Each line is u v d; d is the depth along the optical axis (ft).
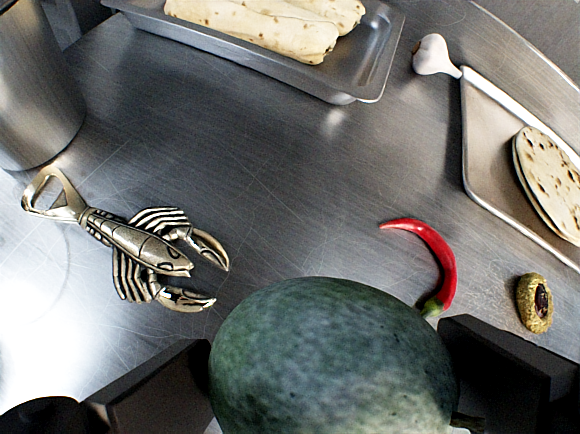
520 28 0.980
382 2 1.064
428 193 0.792
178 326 0.508
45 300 0.454
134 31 0.828
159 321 0.503
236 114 0.752
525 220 0.863
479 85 1.171
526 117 1.169
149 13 0.695
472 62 1.148
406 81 1.021
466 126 0.902
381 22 1.119
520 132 0.981
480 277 0.714
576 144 1.152
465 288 0.688
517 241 0.814
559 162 0.969
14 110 0.405
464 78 1.169
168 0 0.761
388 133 0.857
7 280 0.442
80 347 0.440
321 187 0.713
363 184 0.747
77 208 0.538
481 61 1.119
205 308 0.512
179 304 0.497
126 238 0.513
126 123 0.666
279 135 0.753
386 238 0.694
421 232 0.694
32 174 0.548
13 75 0.361
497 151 0.986
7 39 0.312
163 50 0.809
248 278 0.581
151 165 0.635
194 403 0.170
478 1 0.987
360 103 0.887
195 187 0.638
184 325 0.512
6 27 0.298
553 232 0.888
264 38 0.797
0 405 0.338
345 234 0.673
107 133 0.642
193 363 0.183
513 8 0.925
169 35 0.792
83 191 0.568
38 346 0.414
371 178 0.762
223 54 0.796
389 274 0.655
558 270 0.818
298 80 0.781
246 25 0.780
